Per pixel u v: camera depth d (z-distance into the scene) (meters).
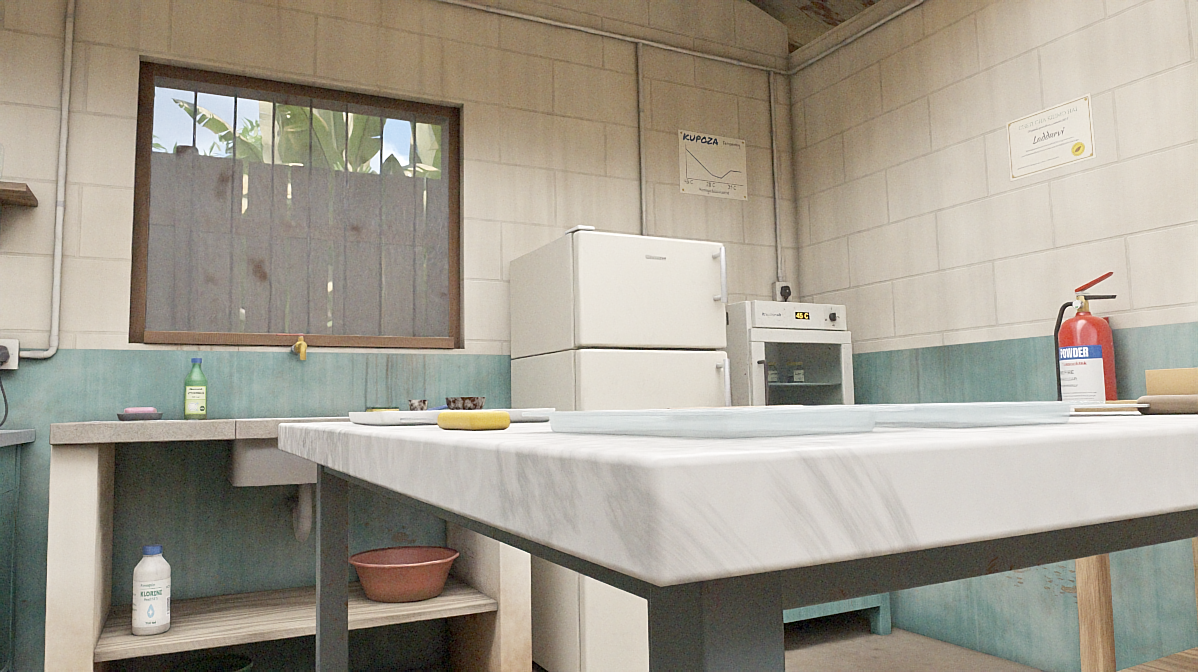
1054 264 2.623
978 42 2.897
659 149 3.448
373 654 2.731
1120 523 0.437
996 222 2.819
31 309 2.379
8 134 2.390
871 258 3.337
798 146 3.756
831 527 0.273
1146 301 2.362
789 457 0.268
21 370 2.353
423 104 3.043
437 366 2.924
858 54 3.426
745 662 0.312
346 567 1.161
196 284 2.836
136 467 2.465
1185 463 0.375
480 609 2.371
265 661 2.578
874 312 3.316
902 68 3.210
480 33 3.120
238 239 2.974
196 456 2.544
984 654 2.800
